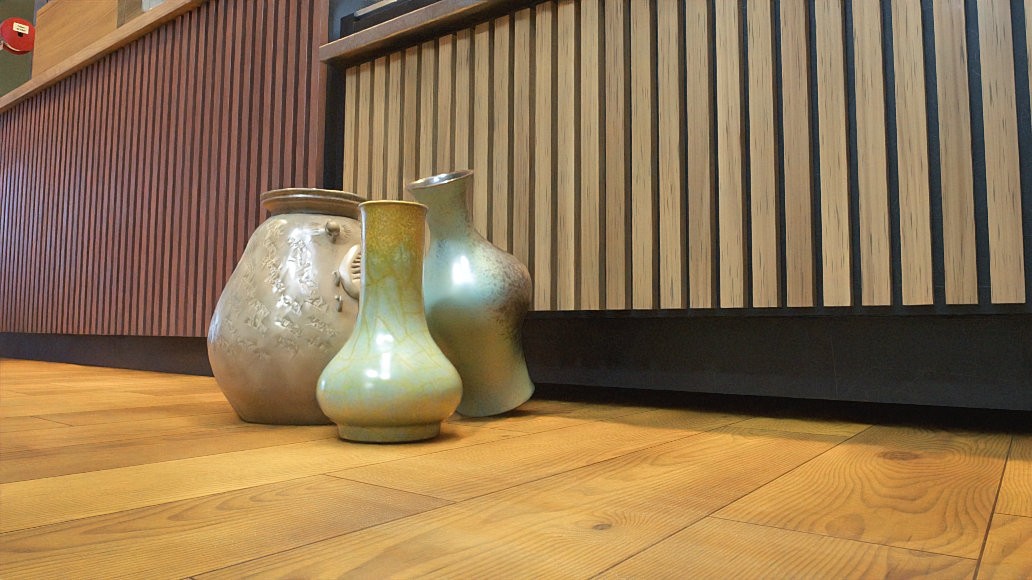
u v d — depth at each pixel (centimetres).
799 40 81.7
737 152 85.5
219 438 70.2
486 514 42.2
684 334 95.5
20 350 233.2
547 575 31.7
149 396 112.1
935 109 74.4
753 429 79.5
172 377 155.7
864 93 77.1
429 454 62.5
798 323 86.5
